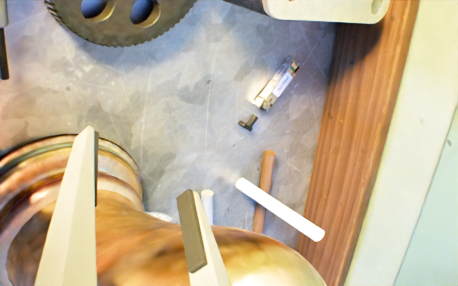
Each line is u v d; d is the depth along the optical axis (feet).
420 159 1.750
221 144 1.627
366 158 1.791
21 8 1.039
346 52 1.710
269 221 2.002
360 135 1.779
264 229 2.007
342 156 1.869
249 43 1.497
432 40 1.577
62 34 1.128
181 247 0.876
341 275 2.087
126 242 0.945
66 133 1.258
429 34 1.577
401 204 1.868
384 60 1.612
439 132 1.663
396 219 1.906
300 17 1.216
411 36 1.571
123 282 0.817
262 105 1.618
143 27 1.182
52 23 1.100
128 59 1.270
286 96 1.712
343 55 1.723
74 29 1.075
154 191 1.541
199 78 1.443
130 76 1.298
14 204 1.161
